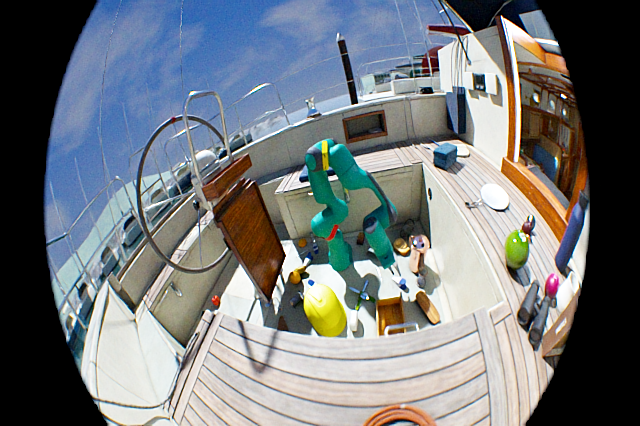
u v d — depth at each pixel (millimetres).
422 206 1047
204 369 332
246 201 866
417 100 1168
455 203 573
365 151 1385
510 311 156
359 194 1154
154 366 281
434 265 808
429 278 764
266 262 974
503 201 387
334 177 1158
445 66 960
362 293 861
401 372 249
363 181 696
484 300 303
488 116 599
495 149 599
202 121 886
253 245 878
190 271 715
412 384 214
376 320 727
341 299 898
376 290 862
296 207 1319
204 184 648
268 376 323
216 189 607
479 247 373
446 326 271
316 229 892
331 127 1473
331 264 1101
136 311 557
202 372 321
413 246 782
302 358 354
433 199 827
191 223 1432
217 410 225
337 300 802
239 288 1184
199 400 236
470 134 888
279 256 1133
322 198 870
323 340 382
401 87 2596
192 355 370
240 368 345
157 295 683
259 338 424
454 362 194
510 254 219
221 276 1352
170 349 382
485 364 131
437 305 627
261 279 897
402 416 159
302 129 1541
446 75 1001
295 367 337
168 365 311
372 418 182
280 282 1135
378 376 264
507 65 244
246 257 806
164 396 193
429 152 1011
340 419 209
